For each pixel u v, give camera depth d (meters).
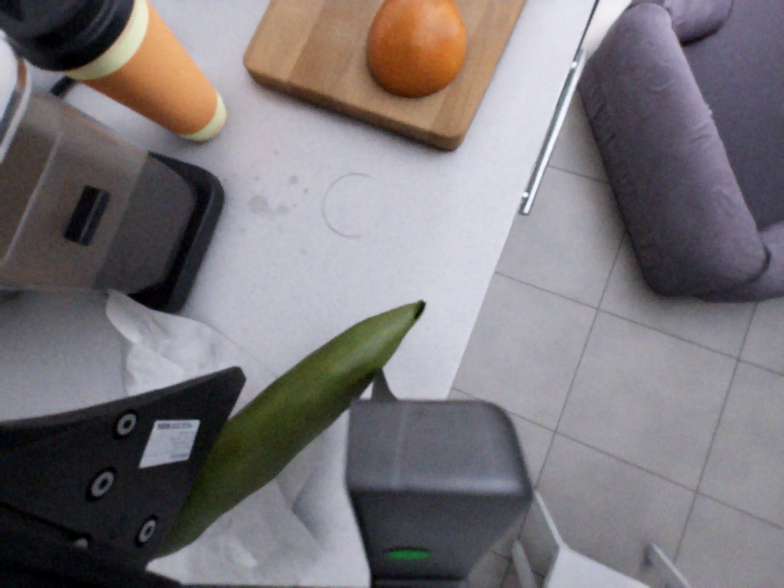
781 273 0.742
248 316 0.243
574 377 1.032
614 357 1.024
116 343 0.255
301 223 0.247
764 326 0.979
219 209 0.244
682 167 0.806
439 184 0.236
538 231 1.099
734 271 0.755
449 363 0.220
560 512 0.994
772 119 0.931
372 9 0.239
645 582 0.944
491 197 0.230
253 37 0.250
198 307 0.250
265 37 0.249
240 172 0.258
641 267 1.040
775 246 0.763
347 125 0.251
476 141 0.236
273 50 0.247
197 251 0.237
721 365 0.982
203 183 0.237
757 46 0.959
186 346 0.246
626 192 1.016
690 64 0.979
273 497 0.219
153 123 0.275
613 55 0.911
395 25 0.198
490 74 0.224
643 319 1.025
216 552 0.225
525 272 1.089
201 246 0.239
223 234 0.254
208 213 0.235
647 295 1.032
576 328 1.048
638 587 0.723
